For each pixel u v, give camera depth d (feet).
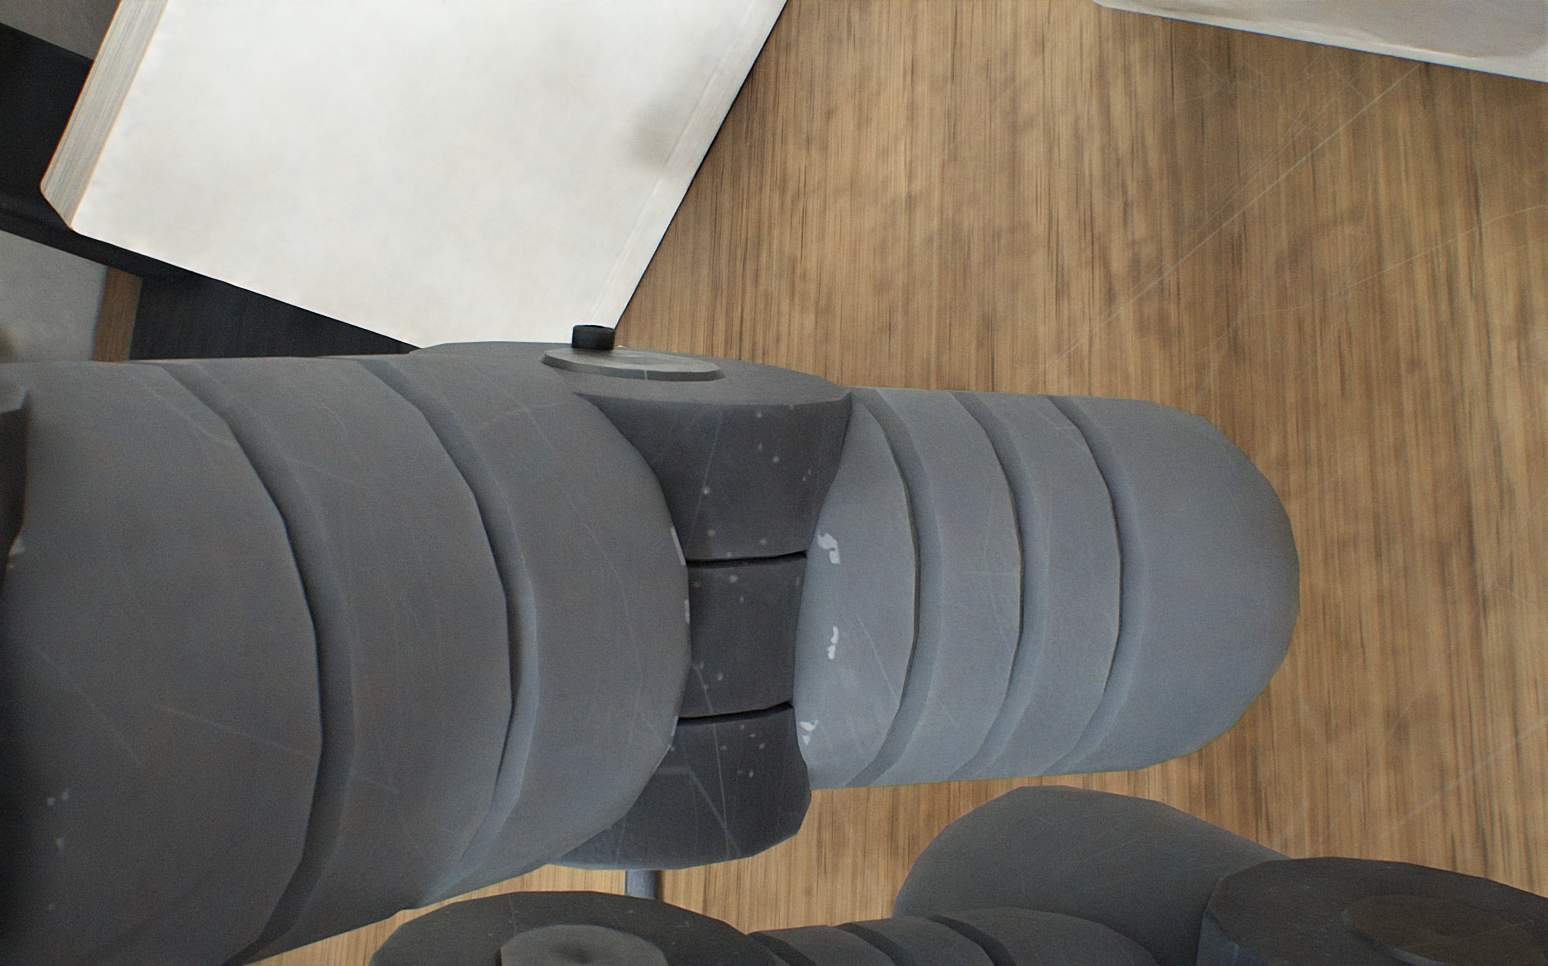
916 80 1.076
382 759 0.267
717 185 1.198
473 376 0.313
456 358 0.317
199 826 0.245
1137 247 0.920
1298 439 0.823
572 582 0.296
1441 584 0.755
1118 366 0.911
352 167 1.094
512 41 1.106
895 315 1.040
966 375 0.987
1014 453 0.375
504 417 0.304
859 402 0.372
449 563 0.278
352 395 0.288
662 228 1.222
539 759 0.295
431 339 1.177
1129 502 0.380
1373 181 0.827
